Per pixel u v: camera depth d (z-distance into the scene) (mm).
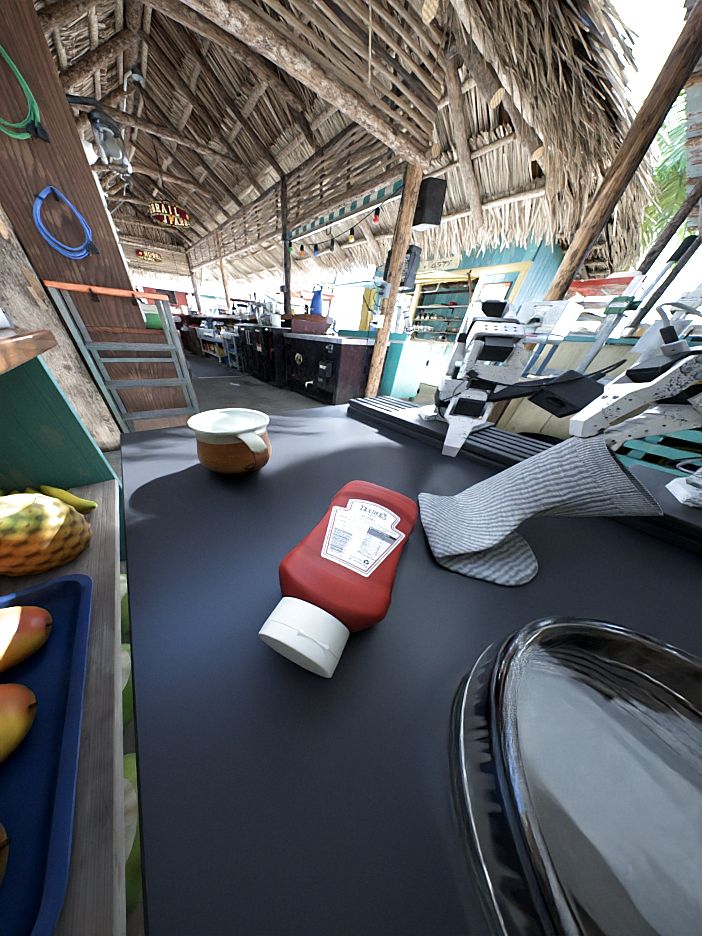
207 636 158
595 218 1169
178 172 3596
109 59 2089
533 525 279
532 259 2845
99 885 172
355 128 1813
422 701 137
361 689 140
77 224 985
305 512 272
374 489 244
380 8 1099
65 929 159
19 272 956
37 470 507
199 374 3814
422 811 105
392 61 1215
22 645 259
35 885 168
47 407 463
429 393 3735
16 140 826
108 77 2488
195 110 2547
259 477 329
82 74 2052
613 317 988
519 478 236
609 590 210
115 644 300
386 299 2026
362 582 159
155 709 127
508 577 210
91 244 992
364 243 3053
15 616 273
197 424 302
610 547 256
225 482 313
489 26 890
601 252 3116
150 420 1527
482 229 2332
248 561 211
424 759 118
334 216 2226
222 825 99
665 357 176
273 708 130
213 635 159
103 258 1070
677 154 3258
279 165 2619
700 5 851
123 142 3290
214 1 848
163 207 2837
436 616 180
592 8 804
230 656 150
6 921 159
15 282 964
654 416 187
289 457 386
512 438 443
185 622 165
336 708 132
